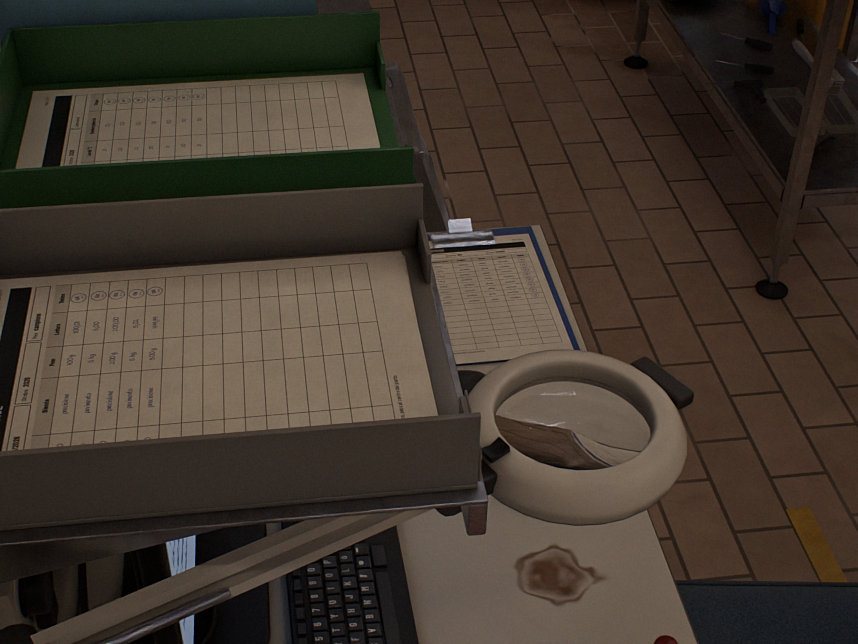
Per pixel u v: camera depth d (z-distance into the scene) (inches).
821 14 151.58
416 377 30.85
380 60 43.34
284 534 32.48
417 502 28.01
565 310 69.45
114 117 41.75
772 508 97.73
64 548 29.89
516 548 55.37
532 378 39.83
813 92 106.96
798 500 98.45
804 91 129.26
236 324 32.49
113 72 43.89
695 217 131.32
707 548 94.33
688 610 66.92
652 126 147.09
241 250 35.10
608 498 35.42
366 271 34.46
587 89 154.50
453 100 151.80
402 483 27.93
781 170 116.37
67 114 41.88
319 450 26.96
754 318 117.38
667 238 128.08
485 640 51.34
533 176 137.66
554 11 173.24
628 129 146.44
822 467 101.46
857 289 121.28
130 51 43.49
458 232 74.96
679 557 93.58
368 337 32.11
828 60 105.17
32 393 30.22
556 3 175.44
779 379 110.29
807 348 113.84
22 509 26.87
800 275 123.06
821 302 119.51
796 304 119.21
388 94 43.77
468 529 28.62
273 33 43.79
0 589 32.55
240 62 44.30
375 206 34.79
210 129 41.16
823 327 116.38
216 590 31.35
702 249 126.53
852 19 137.66
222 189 36.24
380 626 51.14
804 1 153.67
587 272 123.09
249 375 30.85
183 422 29.45
